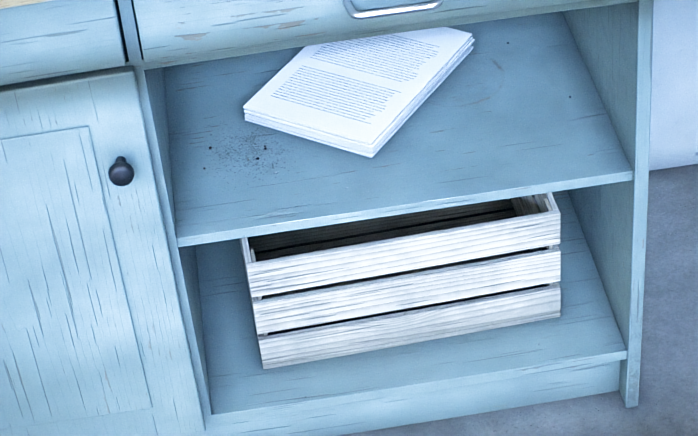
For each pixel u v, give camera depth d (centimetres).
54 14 188.7
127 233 210.2
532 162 221.0
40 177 202.4
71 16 189.2
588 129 225.7
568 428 243.5
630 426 242.6
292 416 242.5
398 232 261.9
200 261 261.7
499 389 244.8
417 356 241.2
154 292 217.0
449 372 238.1
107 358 222.8
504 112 230.3
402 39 242.1
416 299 238.0
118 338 220.8
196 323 232.7
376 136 224.0
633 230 223.3
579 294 248.6
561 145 223.4
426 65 236.3
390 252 231.6
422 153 224.5
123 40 199.9
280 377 240.1
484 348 241.3
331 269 231.7
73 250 210.3
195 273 251.5
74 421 230.0
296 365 241.8
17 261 210.2
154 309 218.8
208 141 230.6
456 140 226.1
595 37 228.4
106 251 211.2
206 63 246.0
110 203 206.8
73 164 201.9
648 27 202.4
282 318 235.9
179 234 215.3
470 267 235.9
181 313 220.2
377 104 229.8
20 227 206.8
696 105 281.2
